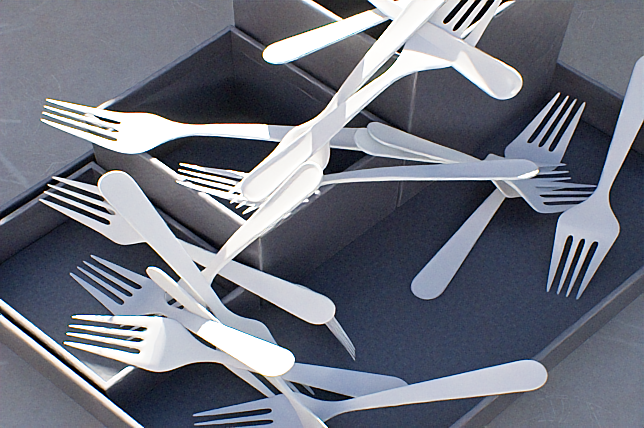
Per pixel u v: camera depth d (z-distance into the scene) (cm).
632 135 74.5
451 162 69.4
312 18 66.7
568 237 74.8
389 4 64.6
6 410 69.1
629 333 71.8
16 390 69.7
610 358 70.9
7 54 82.7
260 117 78.1
